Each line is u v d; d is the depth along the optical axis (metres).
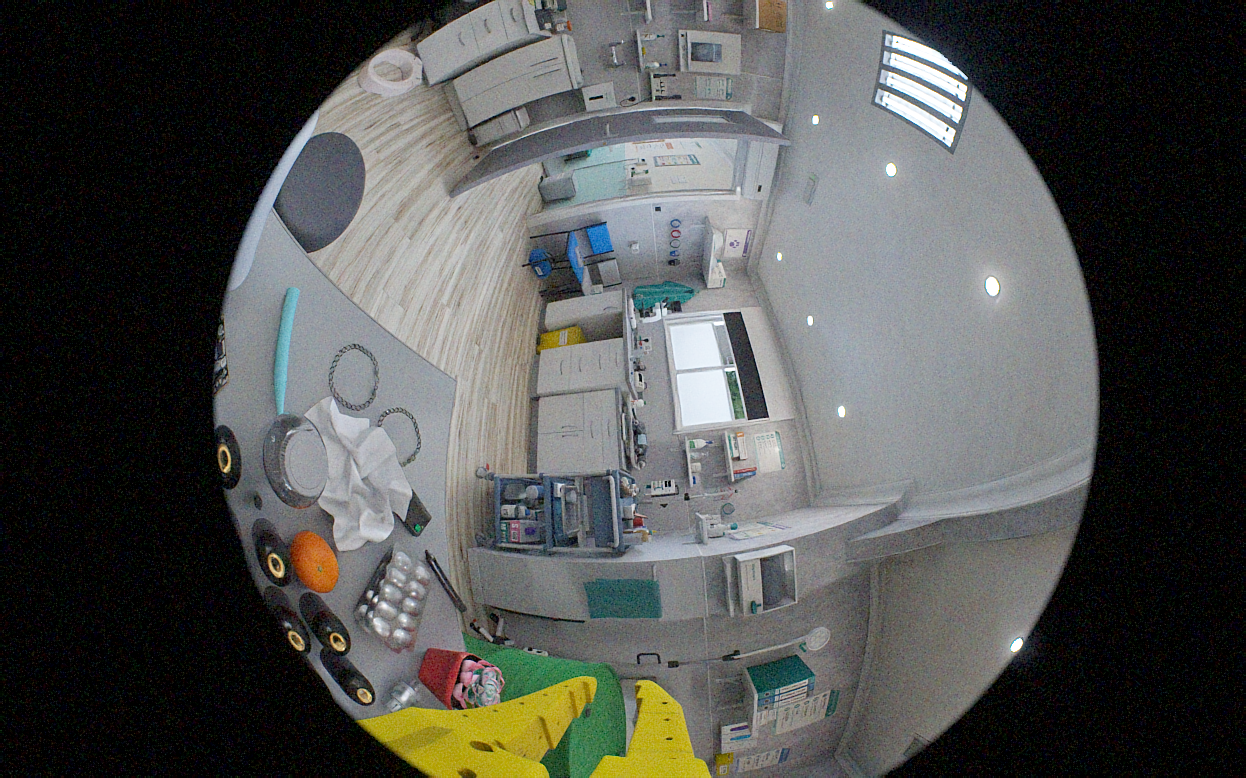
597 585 0.962
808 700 0.769
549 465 1.983
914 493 0.945
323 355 0.113
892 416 1.171
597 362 2.215
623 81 1.036
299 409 0.082
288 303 0.055
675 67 0.936
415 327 0.955
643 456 2.218
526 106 1.072
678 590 1.014
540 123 1.253
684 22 0.520
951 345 0.696
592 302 2.460
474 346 1.471
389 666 0.068
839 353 1.669
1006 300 0.331
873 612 0.963
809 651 0.957
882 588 0.989
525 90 0.776
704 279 3.087
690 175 2.640
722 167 2.731
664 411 2.520
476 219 1.370
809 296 1.942
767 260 2.600
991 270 0.366
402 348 0.229
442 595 0.207
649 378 2.651
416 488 0.228
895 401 1.140
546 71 0.685
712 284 2.927
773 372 2.528
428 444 0.264
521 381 2.089
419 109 0.450
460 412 1.295
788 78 0.879
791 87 0.945
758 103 1.186
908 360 1.005
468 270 1.369
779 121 1.310
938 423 0.815
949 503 0.662
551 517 1.295
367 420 0.170
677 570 1.050
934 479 0.817
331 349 0.123
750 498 2.182
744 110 1.266
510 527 1.241
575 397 2.174
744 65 0.860
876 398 1.312
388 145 0.415
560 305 2.483
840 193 1.163
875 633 0.876
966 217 0.389
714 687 0.934
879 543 0.873
